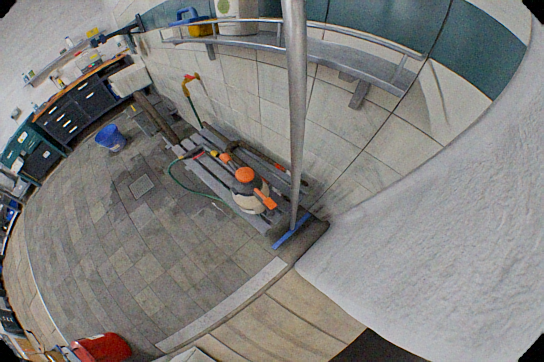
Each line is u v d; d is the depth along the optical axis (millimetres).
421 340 63
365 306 191
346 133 409
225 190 675
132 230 982
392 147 335
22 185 886
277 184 690
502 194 90
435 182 293
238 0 171
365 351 538
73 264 757
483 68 80
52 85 869
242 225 1031
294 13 99
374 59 189
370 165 429
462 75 120
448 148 246
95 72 1078
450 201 199
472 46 68
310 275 547
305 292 818
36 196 1060
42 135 940
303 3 89
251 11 204
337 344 604
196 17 273
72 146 1514
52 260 709
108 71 1250
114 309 638
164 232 990
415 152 296
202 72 632
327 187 687
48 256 716
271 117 584
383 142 345
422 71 171
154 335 587
